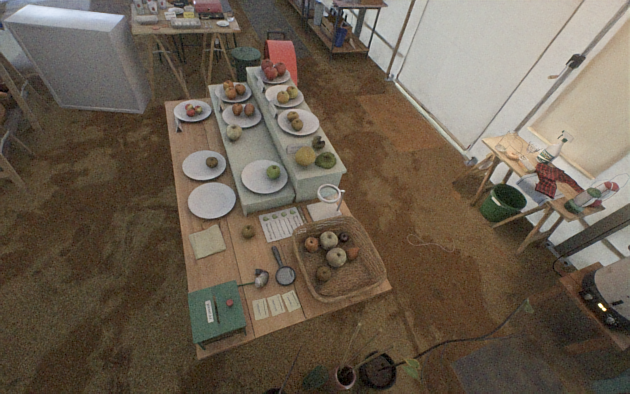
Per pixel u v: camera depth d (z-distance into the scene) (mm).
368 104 3444
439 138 3190
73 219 2026
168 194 2261
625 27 1761
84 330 1611
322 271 1136
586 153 2074
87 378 1479
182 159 1490
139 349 1587
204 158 1512
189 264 1142
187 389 1502
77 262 1842
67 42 2286
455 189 2707
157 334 1644
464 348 1808
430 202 2561
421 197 2586
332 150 1378
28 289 1707
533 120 2370
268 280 1142
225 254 1188
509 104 2523
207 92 2945
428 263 2164
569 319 2021
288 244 1255
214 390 1514
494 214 2425
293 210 1368
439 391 1641
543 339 1908
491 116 2695
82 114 2712
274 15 4802
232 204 1329
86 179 2253
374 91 3653
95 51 2351
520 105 2439
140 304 1732
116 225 2038
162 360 1568
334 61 4032
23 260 1808
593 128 2008
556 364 1817
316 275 1141
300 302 1103
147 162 2441
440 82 3166
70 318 1639
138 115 2802
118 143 2536
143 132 2662
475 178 2813
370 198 2502
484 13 2561
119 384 1480
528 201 2548
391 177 2701
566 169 2225
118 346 1583
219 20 2616
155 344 1611
